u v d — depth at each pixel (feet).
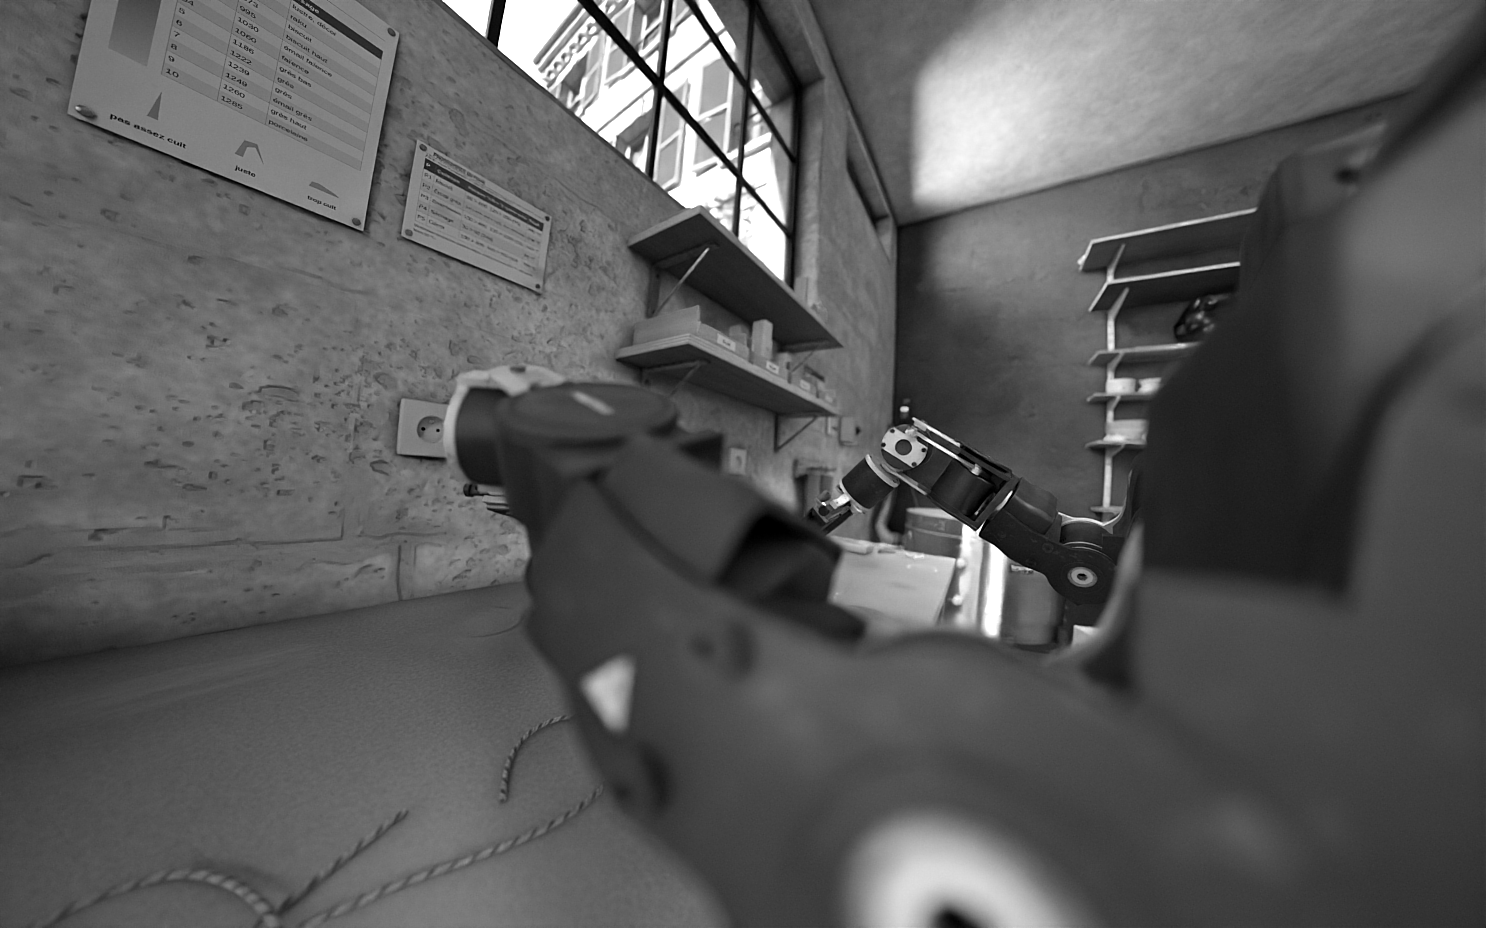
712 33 3.769
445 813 0.647
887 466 1.537
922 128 6.745
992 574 5.514
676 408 0.437
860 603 2.114
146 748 0.674
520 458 0.351
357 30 1.328
